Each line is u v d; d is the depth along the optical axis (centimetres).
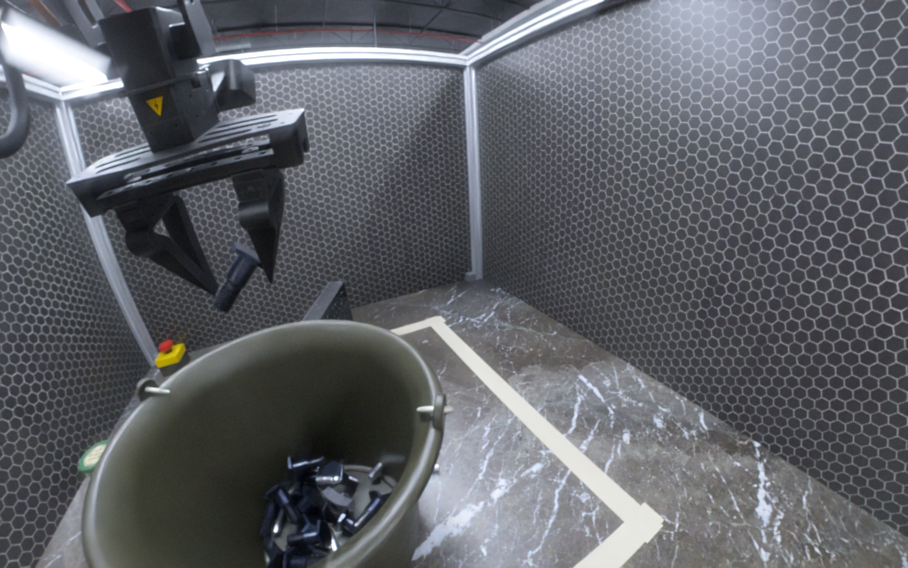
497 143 81.2
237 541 23.7
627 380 55.2
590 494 34.8
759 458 33.0
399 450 34.6
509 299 92.5
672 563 24.0
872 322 20.3
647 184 46.6
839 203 21.6
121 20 6.5
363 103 71.1
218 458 26.9
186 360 63.6
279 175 17.1
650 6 33.1
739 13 23.5
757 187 30.5
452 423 49.3
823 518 21.7
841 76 17.2
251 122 13.6
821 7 15.9
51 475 23.7
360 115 72.0
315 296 84.5
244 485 29.3
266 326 79.7
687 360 47.0
